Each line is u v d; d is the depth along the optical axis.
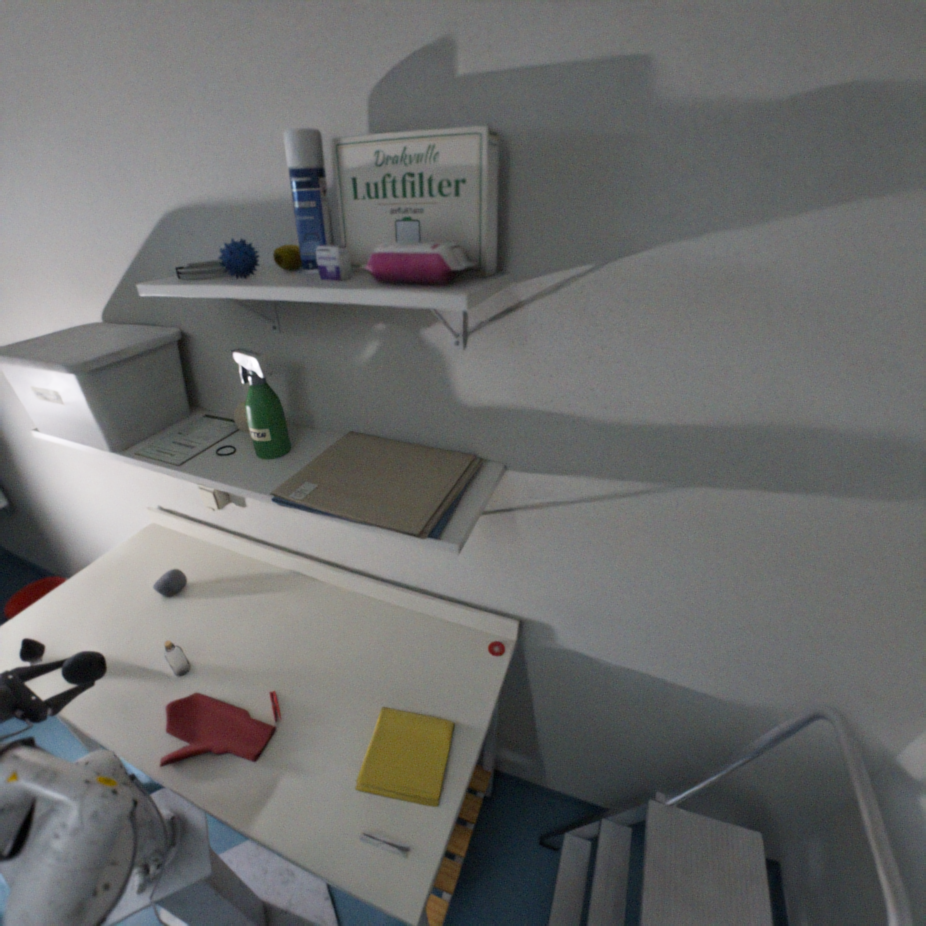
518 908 1.227
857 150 0.491
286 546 1.313
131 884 0.755
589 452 0.824
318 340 0.919
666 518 0.830
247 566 1.320
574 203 0.639
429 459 0.869
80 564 2.094
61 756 1.568
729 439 0.720
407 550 1.127
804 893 1.084
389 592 1.182
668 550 0.861
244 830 0.731
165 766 0.818
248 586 1.249
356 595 1.227
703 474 0.764
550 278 0.703
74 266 1.083
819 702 0.904
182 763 0.825
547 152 0.618
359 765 0.837
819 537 0.738
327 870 0.685
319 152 0.661
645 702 1.094
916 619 0.739
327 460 0.868
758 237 0.575
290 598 1.214
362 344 0.886
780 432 0.684
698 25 0.490
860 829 0.948
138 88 0.783
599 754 1.274
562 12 0.530
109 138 0.860
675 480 0.788
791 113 0.499
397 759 0.837
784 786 1.070
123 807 0.481
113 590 1.221
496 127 0.624
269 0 0.636
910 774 0.846
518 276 0.719
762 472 0.724
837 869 0.986
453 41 0.587
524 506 0.934
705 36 0.493
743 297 0.617
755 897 0.783
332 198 0.762
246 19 0.661
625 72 0.540
